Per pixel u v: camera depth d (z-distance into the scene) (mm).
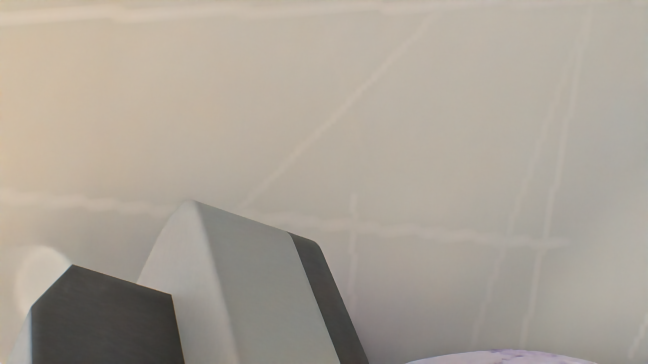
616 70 90
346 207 86
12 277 80
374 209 86
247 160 83
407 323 88
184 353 59
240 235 64
